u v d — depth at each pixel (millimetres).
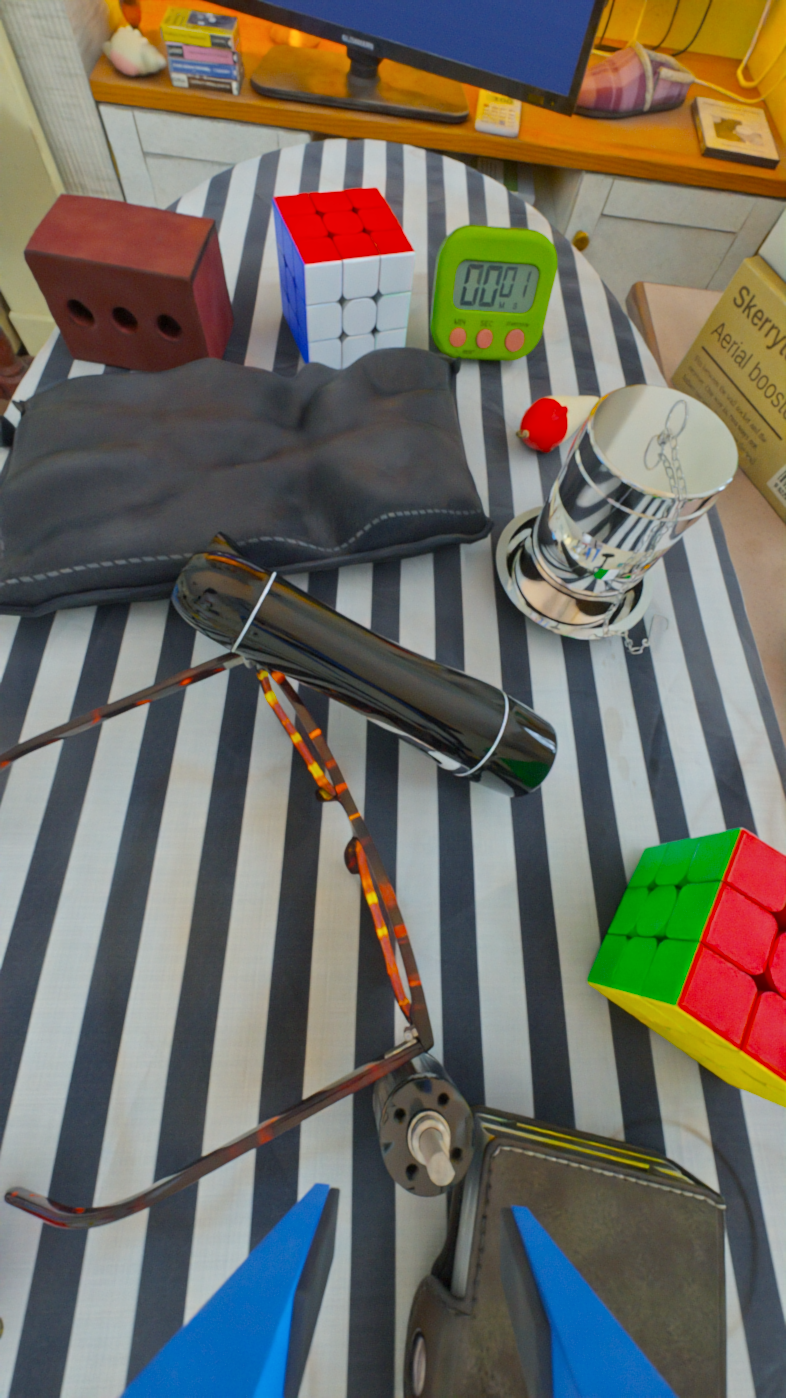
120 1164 161
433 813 211
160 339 270
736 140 964
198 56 853
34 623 227
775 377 342
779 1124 180
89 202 259
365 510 223
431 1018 184
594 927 200
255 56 952
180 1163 162
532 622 250
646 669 246
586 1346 63
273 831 202
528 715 193
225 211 352
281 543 220
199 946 185
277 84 888
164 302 253
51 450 220
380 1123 143
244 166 373
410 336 321
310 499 235
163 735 213
